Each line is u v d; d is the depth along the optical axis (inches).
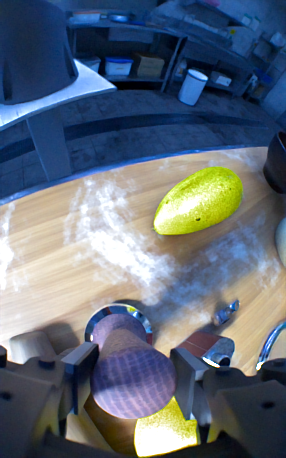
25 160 43.70
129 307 5.16
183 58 67.89
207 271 6.65
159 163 8.13
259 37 59.41
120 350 2.12
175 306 5.87
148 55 58.27
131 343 2.43
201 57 58.51
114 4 35.00
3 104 9.77
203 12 44.54
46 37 6.83
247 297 6.60
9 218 5.58
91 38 49.61
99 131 53.71
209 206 5.28
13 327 4.24
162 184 7.69
